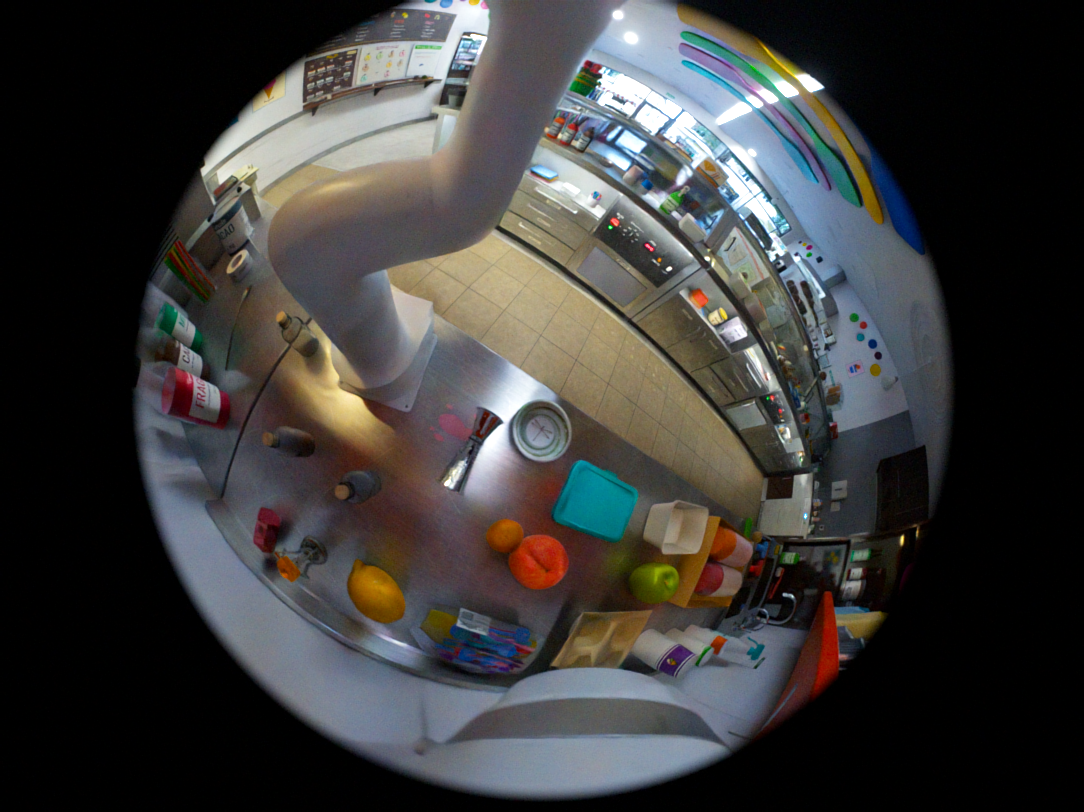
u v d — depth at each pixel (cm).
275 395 20.7
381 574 19.1
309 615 10.1
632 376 179.5
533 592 29.0
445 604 23.5
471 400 34.2
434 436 30.7
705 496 49.6
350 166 124.5
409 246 11.0
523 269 166.3
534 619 27.3
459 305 138.7
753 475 243.4
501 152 7.8
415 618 20.7
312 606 12.0
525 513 32.6
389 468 26.9
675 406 193.1
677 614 37.1
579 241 144.8
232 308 16.0
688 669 18.2
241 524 10.8
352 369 21.7
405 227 9.7
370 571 18.3
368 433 26.9
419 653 17.5
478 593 26.0
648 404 179.0
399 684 9.5
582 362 163.3
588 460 39.0
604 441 41.3
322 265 8.1
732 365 161.8
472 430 30.6
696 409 206.8
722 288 112.6
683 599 32.1
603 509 36.8
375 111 106.2
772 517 205.4
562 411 36.9
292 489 19.0
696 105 208.7
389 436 28.1
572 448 38.5
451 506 28.9
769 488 239.2
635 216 111.2
